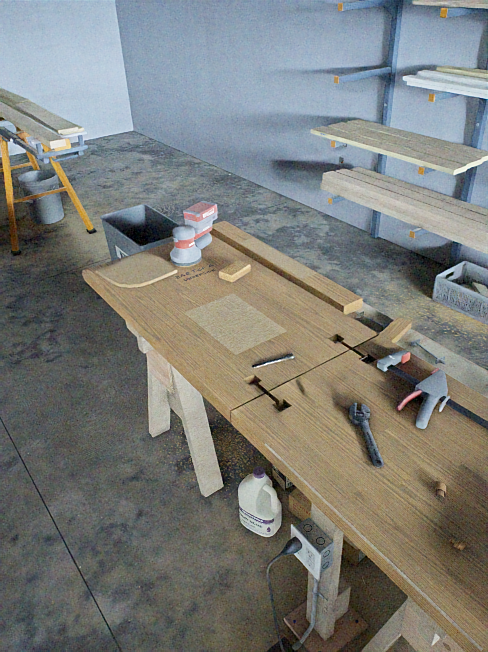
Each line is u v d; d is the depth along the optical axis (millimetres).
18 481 2336
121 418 2634
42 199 4489
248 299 1910
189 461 2396
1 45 5776
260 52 4547
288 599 1871
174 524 2133
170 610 1853
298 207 4725
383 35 3537
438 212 3197
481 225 3030
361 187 3575
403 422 1391
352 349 1664
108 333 3235
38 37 5944
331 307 1849
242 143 5203
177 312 1856
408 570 1061
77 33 6152
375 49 3624
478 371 1615
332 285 1978
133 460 2412
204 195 5036
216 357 1642
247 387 1523
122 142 6577
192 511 2180
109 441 2511
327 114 4181
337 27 3814
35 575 1976
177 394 2053
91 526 2138
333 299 1899
